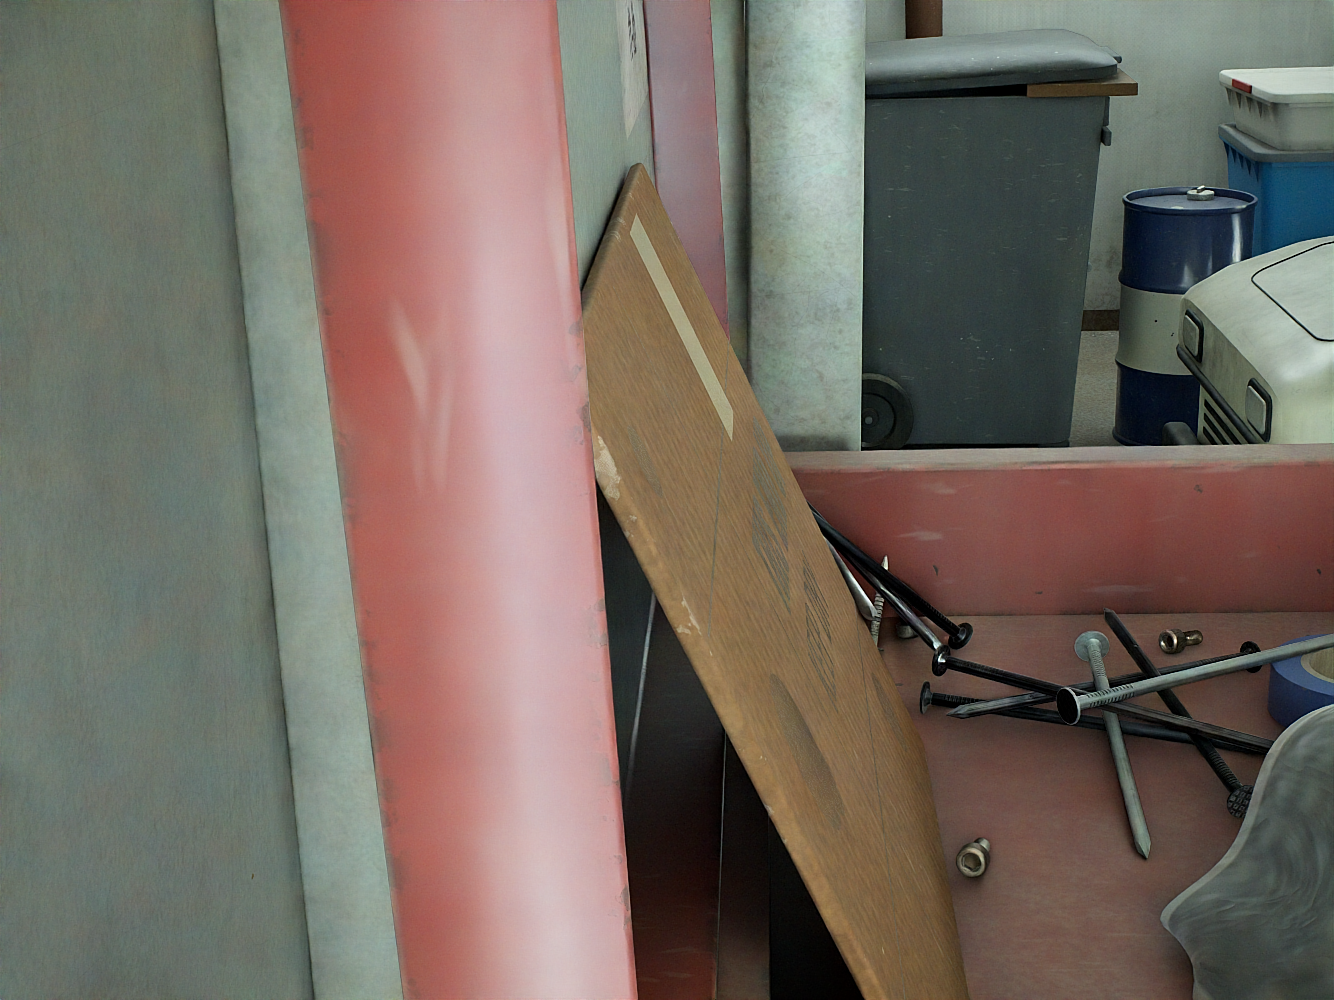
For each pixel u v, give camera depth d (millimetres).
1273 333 3784
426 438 222
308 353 831
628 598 575
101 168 652
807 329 872
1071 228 5178
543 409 221
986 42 5230
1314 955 524
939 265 5241
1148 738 714
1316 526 811
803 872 424
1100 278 6711
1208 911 560
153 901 695
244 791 818
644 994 438
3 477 565
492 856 239
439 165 212
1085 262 5240
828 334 872
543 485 224
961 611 830
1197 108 6502
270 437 844
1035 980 566
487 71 209
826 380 879
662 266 586
